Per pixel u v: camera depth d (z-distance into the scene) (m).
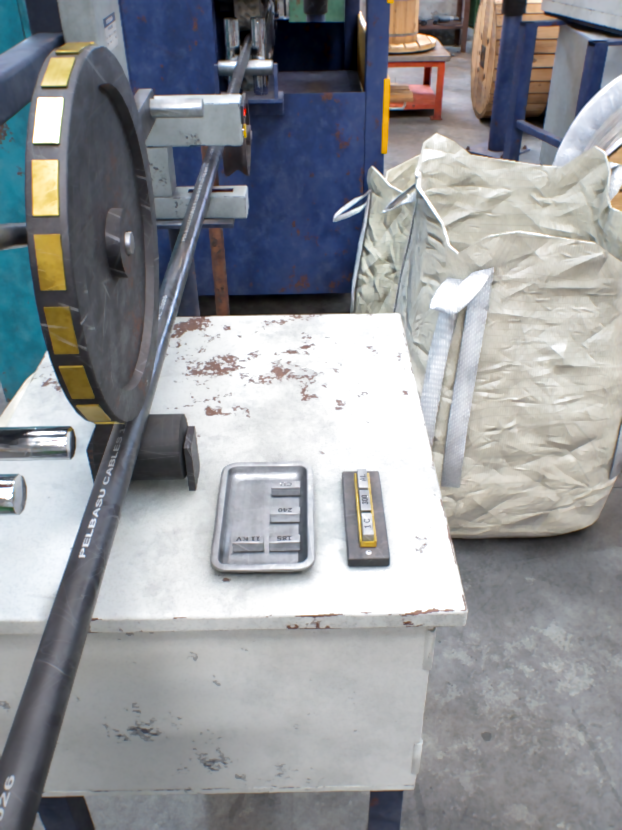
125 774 0.862
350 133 2.561
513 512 1.911
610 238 1.831
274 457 0.866
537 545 2.002
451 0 7.563
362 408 0.944
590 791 1.465
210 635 0.727
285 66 3.802
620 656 1.716
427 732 1.570
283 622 0.687
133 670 0.756
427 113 5.605
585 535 2.029
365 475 0.795
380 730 0.819
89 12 0.870
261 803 1.455
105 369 0.610
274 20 3.499
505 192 1.956
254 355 1.051
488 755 1.528
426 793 1.466
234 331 1.107
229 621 0.686
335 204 2.700
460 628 1.785
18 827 0.426
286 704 0.791
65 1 0.863
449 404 1.734
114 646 0.734
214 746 0.833
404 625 0.692
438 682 1.667
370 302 2.473
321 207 2.705
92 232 0.612
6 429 0.625
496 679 1.671
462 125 5.328
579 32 3.872
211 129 1.352
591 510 1.930
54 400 0.967
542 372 1.688
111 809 1.449
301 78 3.611
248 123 2.029
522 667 1.696
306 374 1.009
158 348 0.854
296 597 0.698
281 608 0.688
